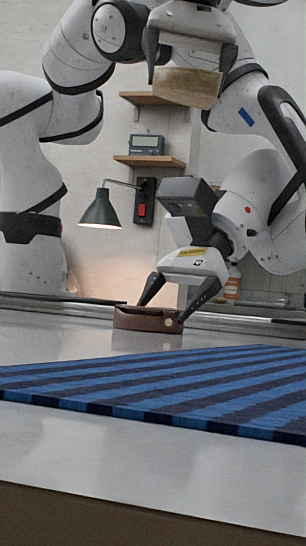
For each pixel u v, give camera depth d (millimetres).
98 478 230
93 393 378
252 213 1159
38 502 215
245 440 313
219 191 1177
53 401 352
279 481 247
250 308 4163
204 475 246
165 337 965
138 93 2906
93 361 536
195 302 1067
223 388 446
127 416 339
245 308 4172
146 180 3007
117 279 3053
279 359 707
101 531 208
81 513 210
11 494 218
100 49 1266
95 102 1536
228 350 766
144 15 1221
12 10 3280
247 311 4168
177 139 2995
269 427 323
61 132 1534
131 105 3069
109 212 2771
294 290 4713
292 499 226
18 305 1402
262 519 203
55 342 731
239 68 1197
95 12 1255
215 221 1149
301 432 318
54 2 3211
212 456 276
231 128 1215
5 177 1506
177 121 2998
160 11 969
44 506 214
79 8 1347
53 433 293
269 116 1168
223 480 242
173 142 3000
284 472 261
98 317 1348
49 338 775
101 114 1555
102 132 3107
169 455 272
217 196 1109
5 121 1464
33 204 1492
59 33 1388
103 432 303
